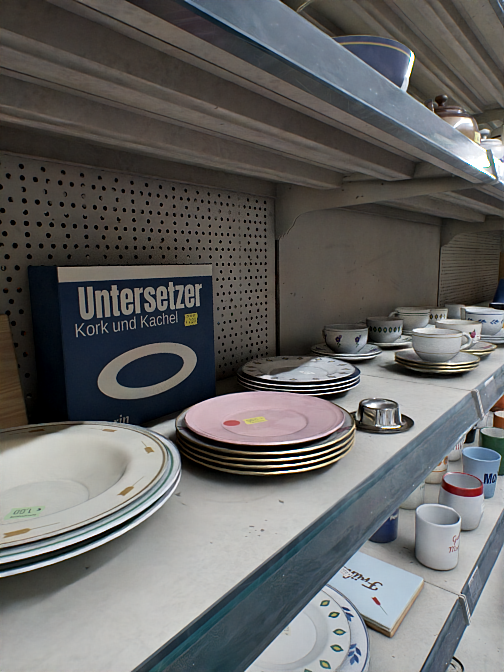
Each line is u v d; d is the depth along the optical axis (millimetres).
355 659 603
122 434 422
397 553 881
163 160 667
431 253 1603
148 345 585
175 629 256
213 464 435
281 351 948
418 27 1005
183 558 318
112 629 257
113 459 394
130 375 566
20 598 282
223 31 220
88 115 423
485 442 1194
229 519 365
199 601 277
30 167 528
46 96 391
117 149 605
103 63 298
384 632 686
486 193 1055
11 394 506
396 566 843
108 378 541
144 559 317
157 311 592
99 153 588
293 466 411
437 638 681
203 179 731
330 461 428
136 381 574
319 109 333
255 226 849
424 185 713
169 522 362
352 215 1134
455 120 780
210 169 741
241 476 438
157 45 318
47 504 354
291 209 869
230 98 388
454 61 1180
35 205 536
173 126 497
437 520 886
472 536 931
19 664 235
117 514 290
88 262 594
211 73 366
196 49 237
